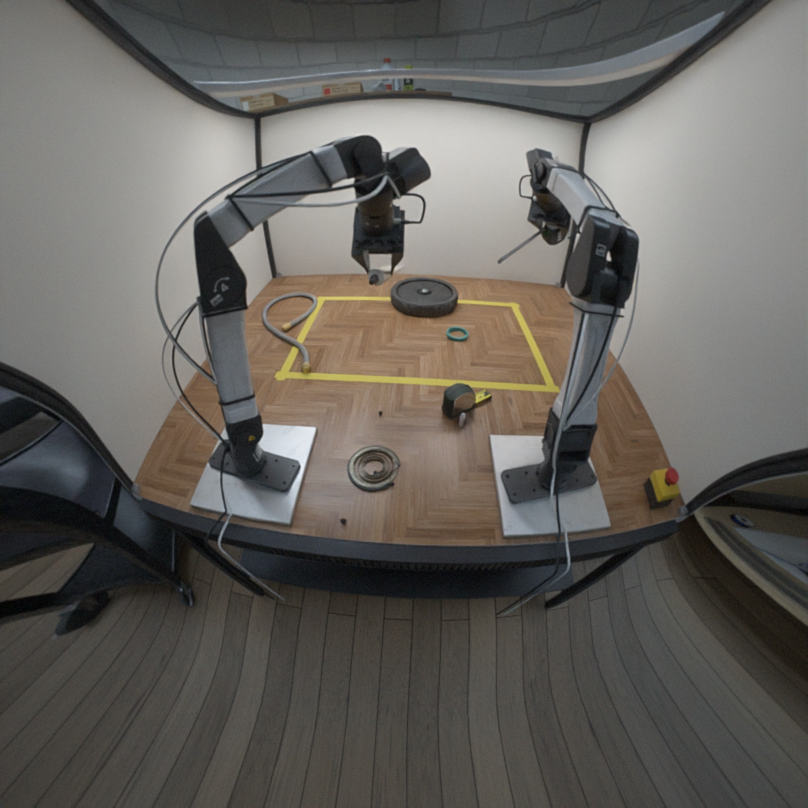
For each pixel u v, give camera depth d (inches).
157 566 34.28
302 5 41.25
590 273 14.46
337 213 45.21
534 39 41.94
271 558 42.35
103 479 30.20
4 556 23.51
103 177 15.93
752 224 15.51
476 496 22.65
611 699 31.18
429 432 27.16
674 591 39.90
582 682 32.35
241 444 20.07
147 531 43.34
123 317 20.11
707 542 45.59
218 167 28.72
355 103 32.09
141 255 20.68
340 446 26.08
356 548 19.98
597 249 13.61
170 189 21.63
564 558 19.11
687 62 20.04
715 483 16.33
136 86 18.11
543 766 27.80
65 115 15.03
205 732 29.47
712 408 17.64
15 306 12.87
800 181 14.65
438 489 23.16
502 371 33.11
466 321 40.52
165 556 40.65
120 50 17.79
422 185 41.67
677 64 20.72
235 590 45.26
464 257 49.09
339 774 27.21
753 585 40.98
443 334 38.20
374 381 31.95
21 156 13.61
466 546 20.08
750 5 18.28
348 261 50.75
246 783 27.33
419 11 40.64
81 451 33.27
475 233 46.18
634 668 33.20
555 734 29.15
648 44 43.03
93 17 16.58
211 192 29.49
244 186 11.76
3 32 14.33
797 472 13.53
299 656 37.88
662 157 20.78
